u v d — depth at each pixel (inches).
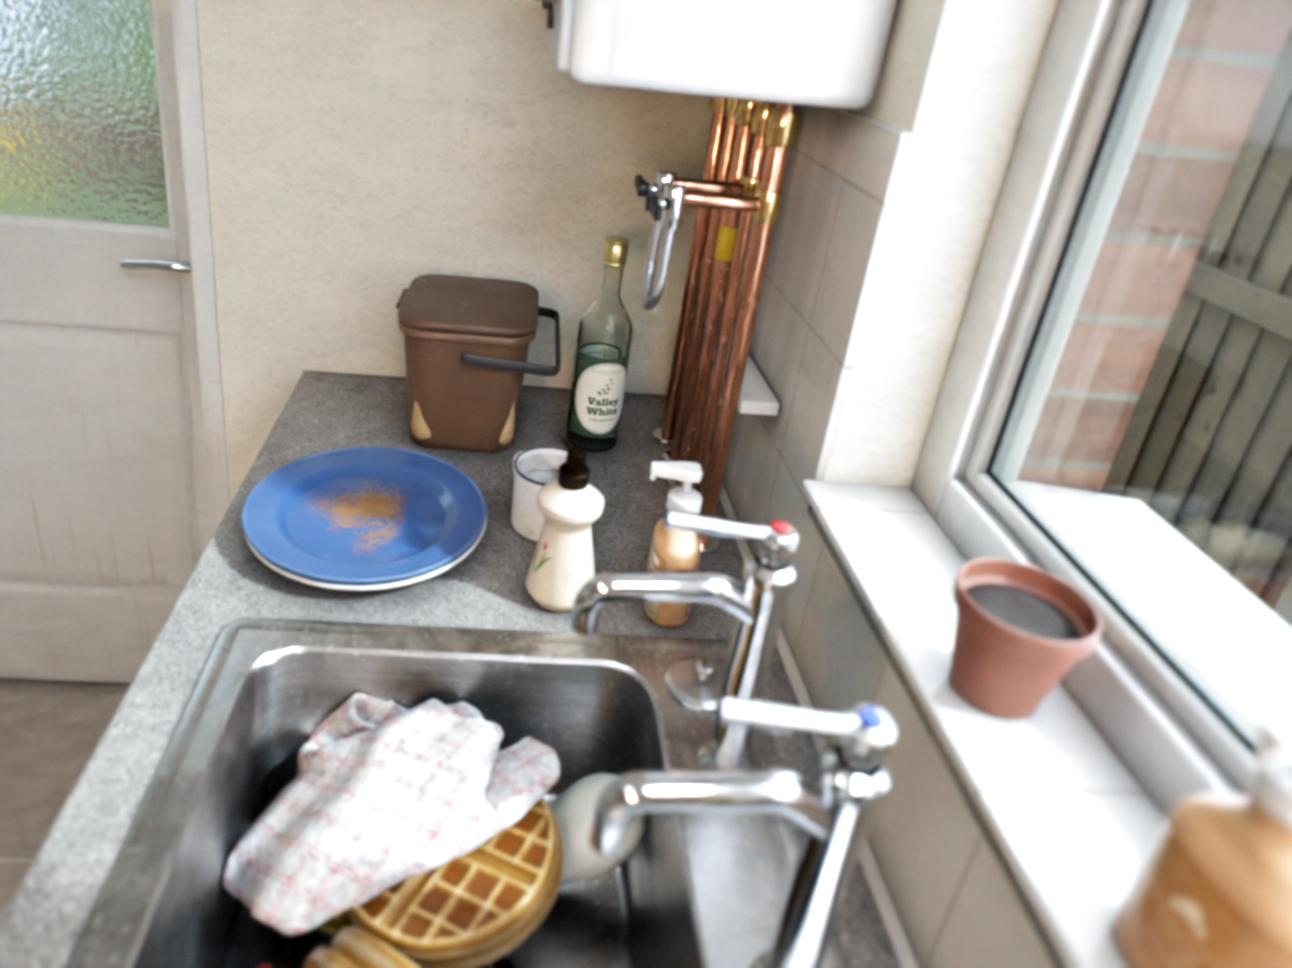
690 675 32.00
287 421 47.34
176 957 24.27
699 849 25.84
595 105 47.79
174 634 31.91
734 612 25.61
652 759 30.35
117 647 73.19
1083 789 20.39
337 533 37.42
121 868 23.53
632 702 32.44
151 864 23.78
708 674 31.33
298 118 47.39
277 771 32.77
